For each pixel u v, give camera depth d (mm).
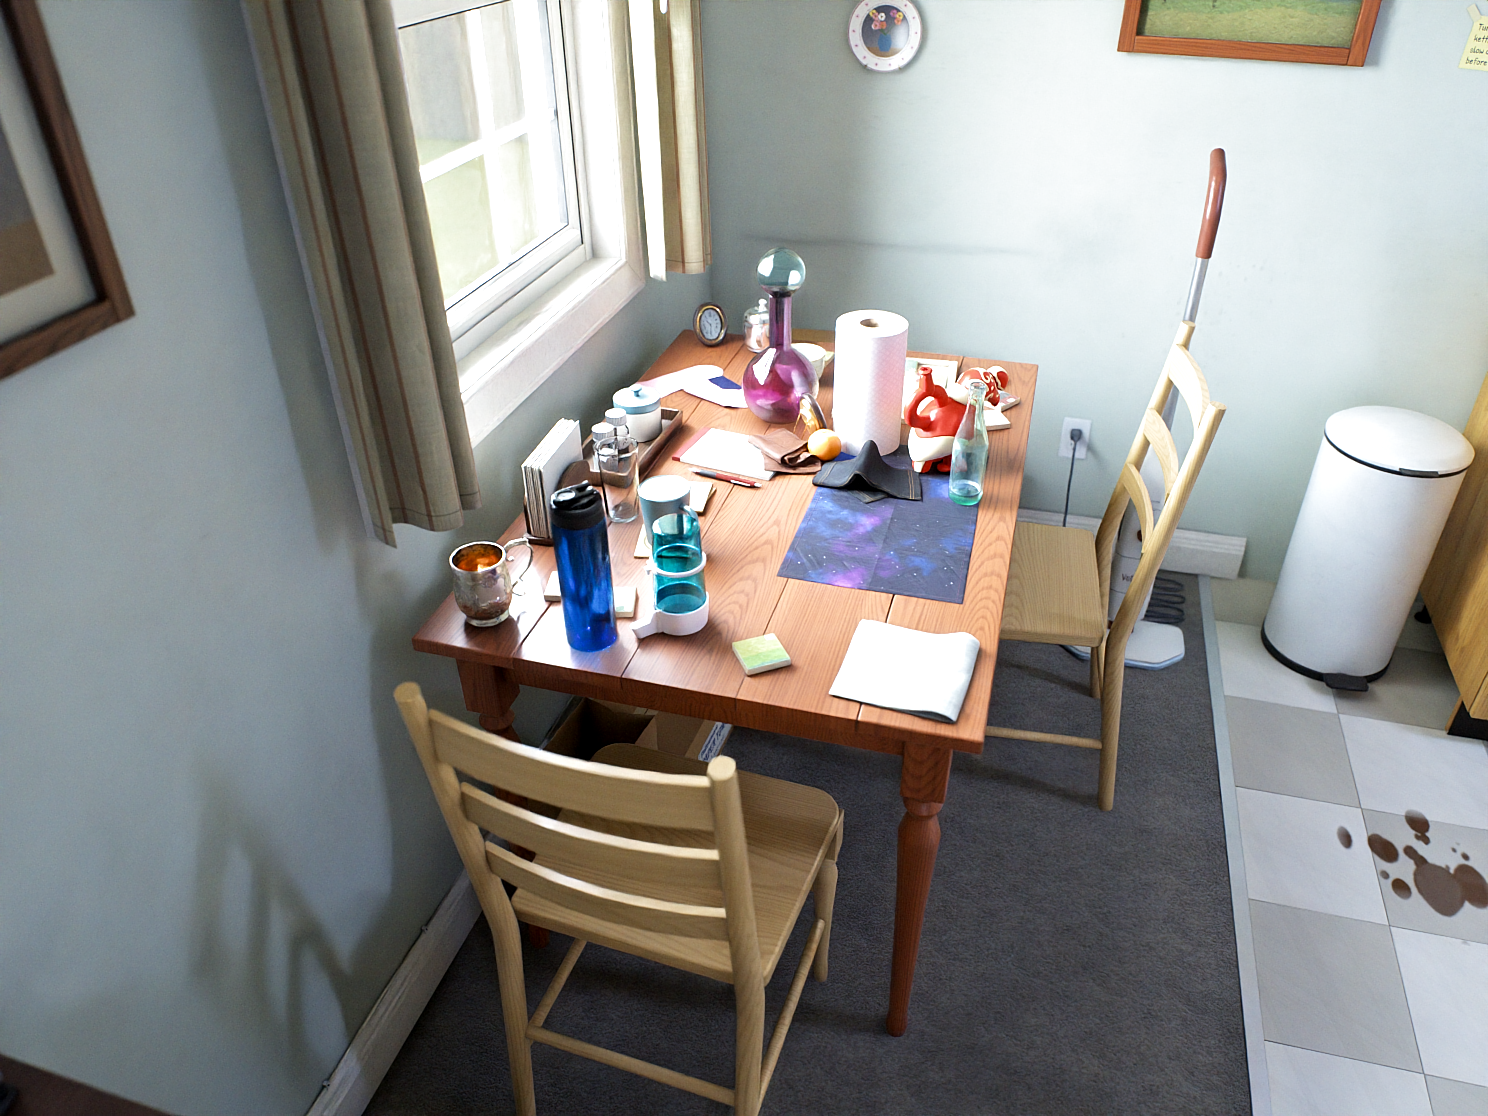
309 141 1114
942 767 1412
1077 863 2096
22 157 905
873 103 2503
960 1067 1746
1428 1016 1801
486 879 1366
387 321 1254
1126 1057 1754
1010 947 1937
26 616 987
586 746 2114
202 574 1204
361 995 1665
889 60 2429
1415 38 2136
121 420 1062
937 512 1770
